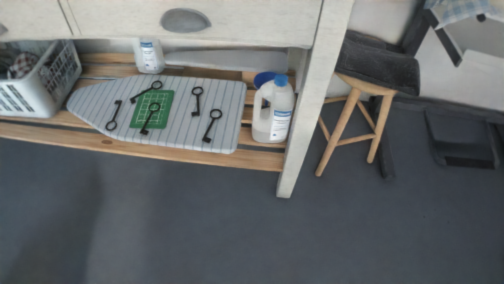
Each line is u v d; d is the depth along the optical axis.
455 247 0.971
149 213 1.056
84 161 1.181
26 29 0.538
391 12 1.008
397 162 1.212
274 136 0.964
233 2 0.471
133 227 1.020
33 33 0.548
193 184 1.136
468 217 1.045
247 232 1.026
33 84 0.895
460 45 0.658
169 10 0.492
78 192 1.092
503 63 0.615
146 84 1.047
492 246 0.960
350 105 0.891
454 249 0.966
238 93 1.024
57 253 0.935
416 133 1.313
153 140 0.898
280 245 0.999
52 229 0.989
